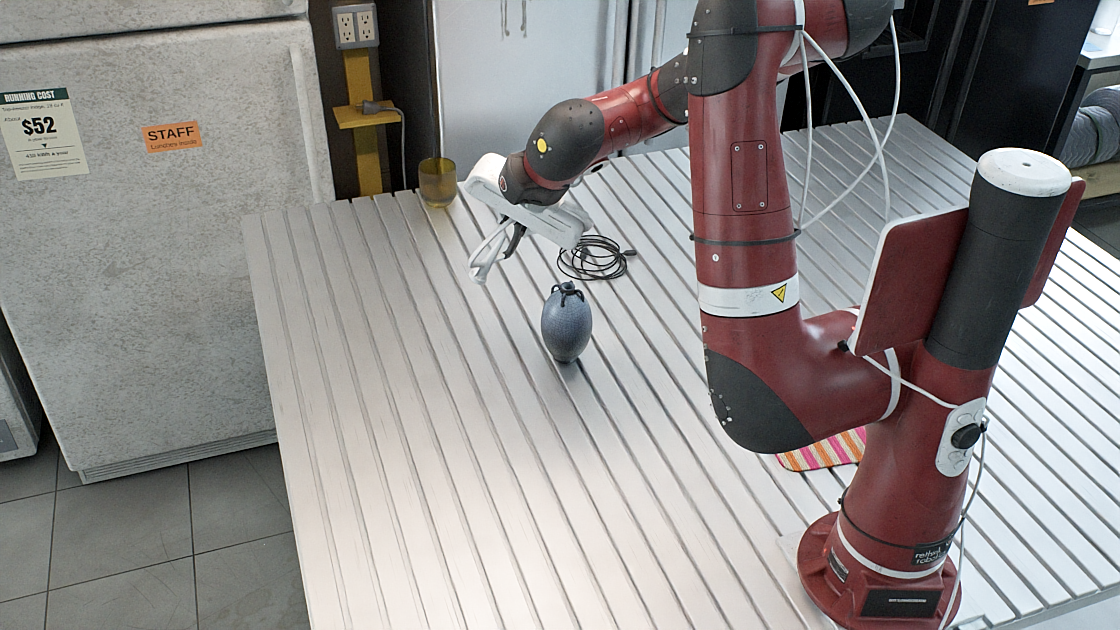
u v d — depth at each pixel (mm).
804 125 2618
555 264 1828
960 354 976
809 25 930
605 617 1205
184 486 2517
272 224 1919
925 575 1155
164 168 2025
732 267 964
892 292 937
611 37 2147
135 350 2263
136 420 2382
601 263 1834
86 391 2284
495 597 1226
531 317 1694
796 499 1369
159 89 1925
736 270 963
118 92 1902
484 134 2184
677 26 2188
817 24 936
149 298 2194
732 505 1357
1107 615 1983
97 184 1997
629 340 1649
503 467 1406
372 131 2456
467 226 1929
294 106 2041
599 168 1353
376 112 2349
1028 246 891
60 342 2184
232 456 2606
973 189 901
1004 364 1619
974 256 916
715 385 1029
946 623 1185
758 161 930
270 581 2285
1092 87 3977
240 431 2514
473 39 2039
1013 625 1259
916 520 1102
